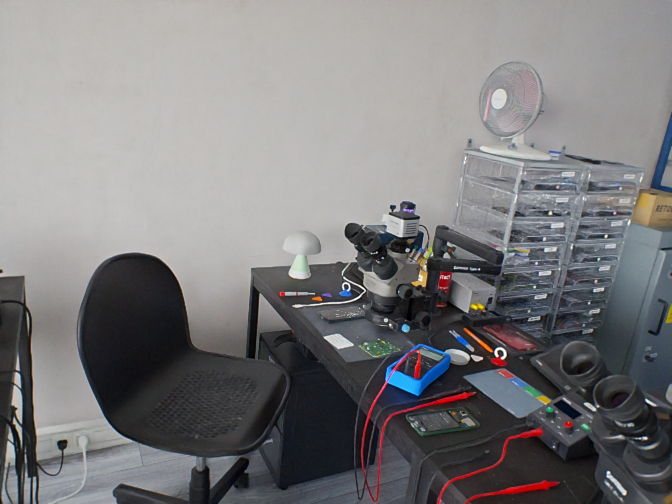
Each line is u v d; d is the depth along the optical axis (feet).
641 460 1.981
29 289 5.929
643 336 8.329
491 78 7.418
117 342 4.796
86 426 6.589
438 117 7.624
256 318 6.667
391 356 4.714
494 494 3.197
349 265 7.020
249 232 6.884
